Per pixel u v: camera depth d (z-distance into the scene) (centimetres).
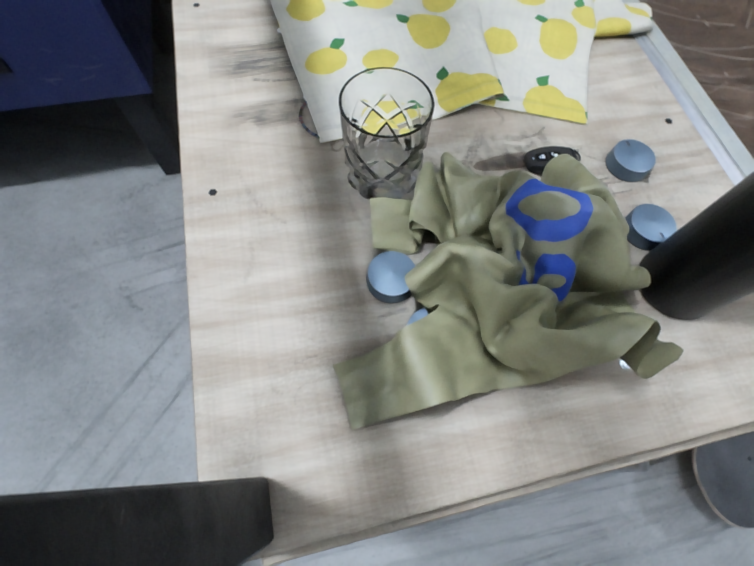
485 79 45.9
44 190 121.3
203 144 42.7
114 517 11.8
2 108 93.7
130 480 92.2
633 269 32.6
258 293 36.4
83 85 93.1
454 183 36.7
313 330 35.3
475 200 36.8
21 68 86.9
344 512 29.9
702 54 139.4
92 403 98.4
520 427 32.8
